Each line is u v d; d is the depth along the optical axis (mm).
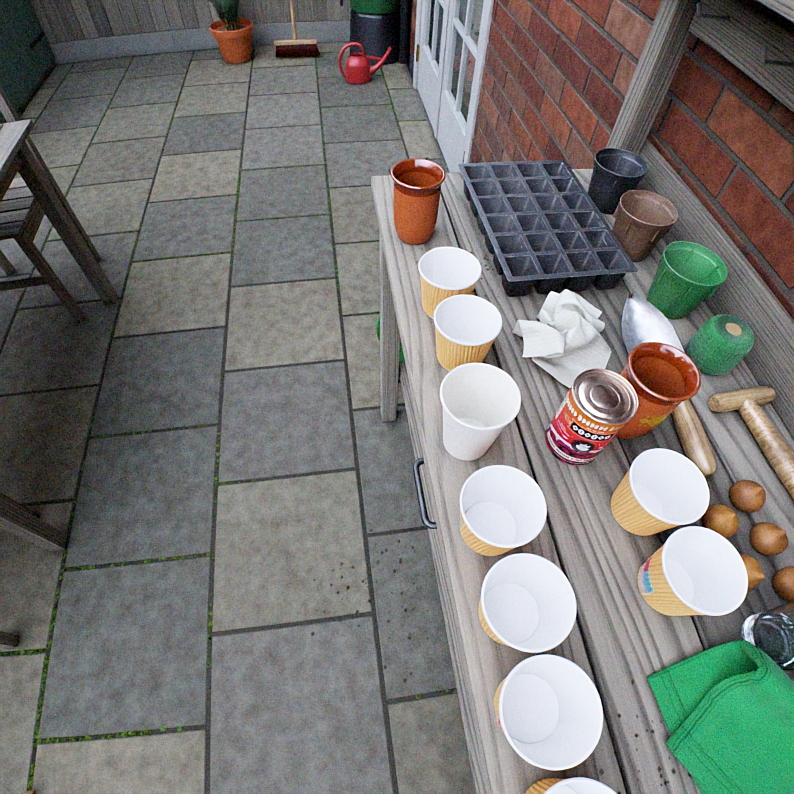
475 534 456
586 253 740
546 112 1299
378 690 1200
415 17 2759
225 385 1694
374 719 1163
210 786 1069
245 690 1186
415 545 1410
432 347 683
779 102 601
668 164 823
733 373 679
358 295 1957
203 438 1576
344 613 1300
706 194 773
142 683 1180
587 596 504
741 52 597
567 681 419
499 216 779
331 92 2951
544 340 649
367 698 1189
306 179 2400
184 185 2351
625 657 472
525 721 433
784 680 408
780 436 588
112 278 1974
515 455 594
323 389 1699
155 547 1375
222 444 1567
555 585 452
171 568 1345
